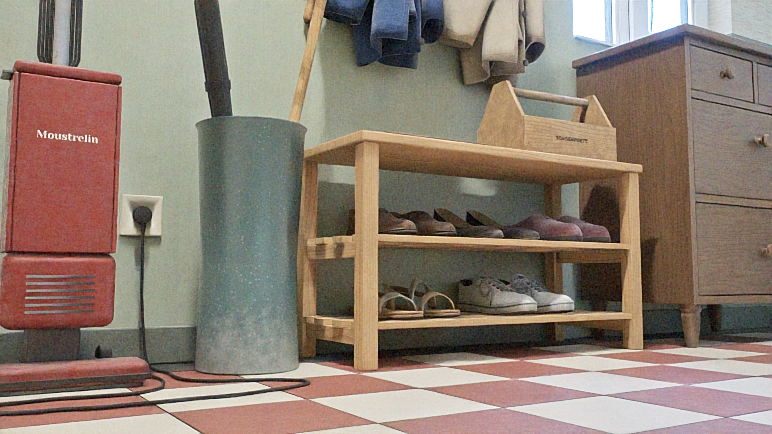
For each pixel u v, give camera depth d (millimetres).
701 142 1843
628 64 1985
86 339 1381
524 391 1121
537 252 2039
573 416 922
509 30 1802
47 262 1120
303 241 1597
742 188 1924
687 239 1800
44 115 1134
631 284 1768
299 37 1691
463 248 1744
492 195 1967
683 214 1813
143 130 1483
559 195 2026
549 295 1697
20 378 1065
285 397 1060
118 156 1189
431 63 1891
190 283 1510
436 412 947
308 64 1524
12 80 1137
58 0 1273
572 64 2137
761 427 857
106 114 1184
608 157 1823
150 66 1501
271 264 1330
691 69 1845
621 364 1469
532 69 2084
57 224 1132
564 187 2116
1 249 1152
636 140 1949
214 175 1333
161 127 1503
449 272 1869
